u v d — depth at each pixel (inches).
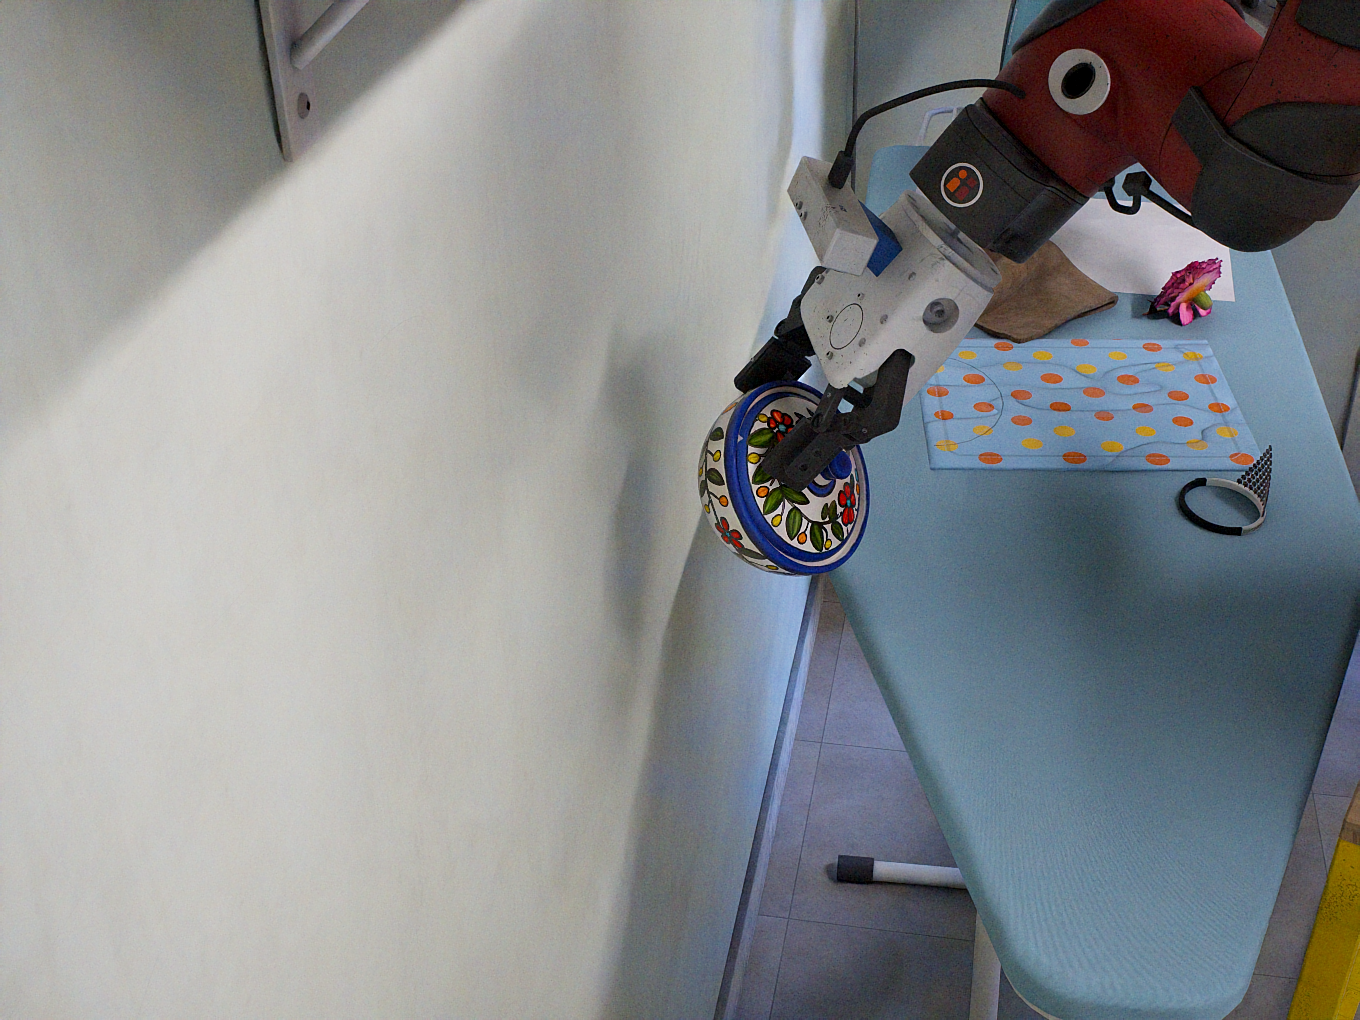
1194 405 48.14
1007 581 41.22
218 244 18.91
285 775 22.14
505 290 30.40
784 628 83.53
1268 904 32.00
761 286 64.49
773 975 75.18
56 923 16.58
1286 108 28.01
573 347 35.80
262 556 20.85
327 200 21.91
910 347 35.39
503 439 31.10
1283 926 76.61
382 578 25.25
